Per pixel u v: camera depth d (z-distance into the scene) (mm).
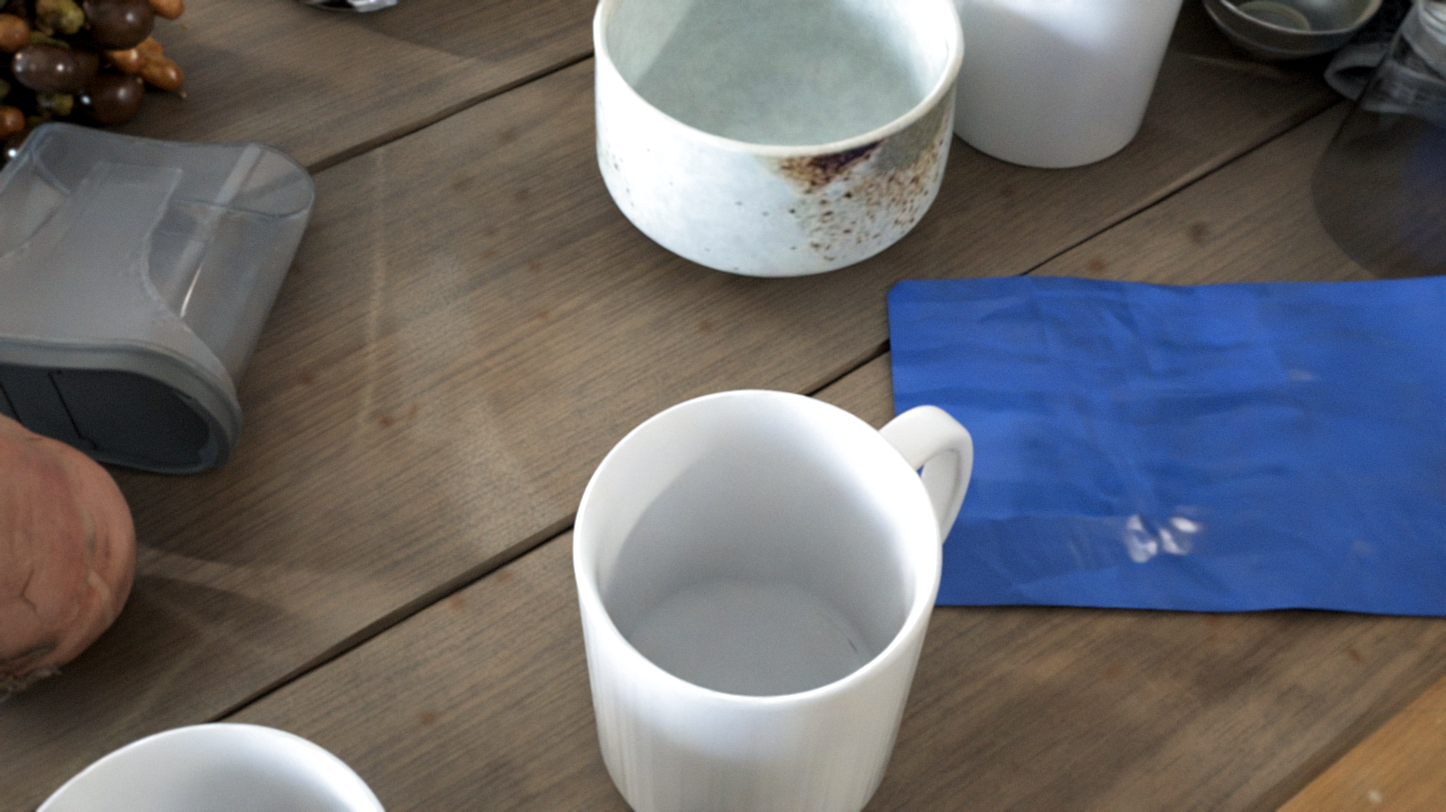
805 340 471
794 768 321
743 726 300
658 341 470
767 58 525
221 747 290
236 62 549
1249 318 472
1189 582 417
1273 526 425
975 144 523
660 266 489
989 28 484
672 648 396
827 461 349
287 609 410
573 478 438
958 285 481
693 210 443
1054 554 417
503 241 495
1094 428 445
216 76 544
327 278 484
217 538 424
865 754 337
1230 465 440
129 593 412
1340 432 448
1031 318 467
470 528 427
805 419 341
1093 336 465
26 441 364
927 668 402
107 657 400
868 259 493
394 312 476
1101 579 414
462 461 441
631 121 435
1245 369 461
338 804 295
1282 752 388
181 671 398
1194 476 439
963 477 374
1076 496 428
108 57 506
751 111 513
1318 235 502
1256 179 518
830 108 514
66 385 410
